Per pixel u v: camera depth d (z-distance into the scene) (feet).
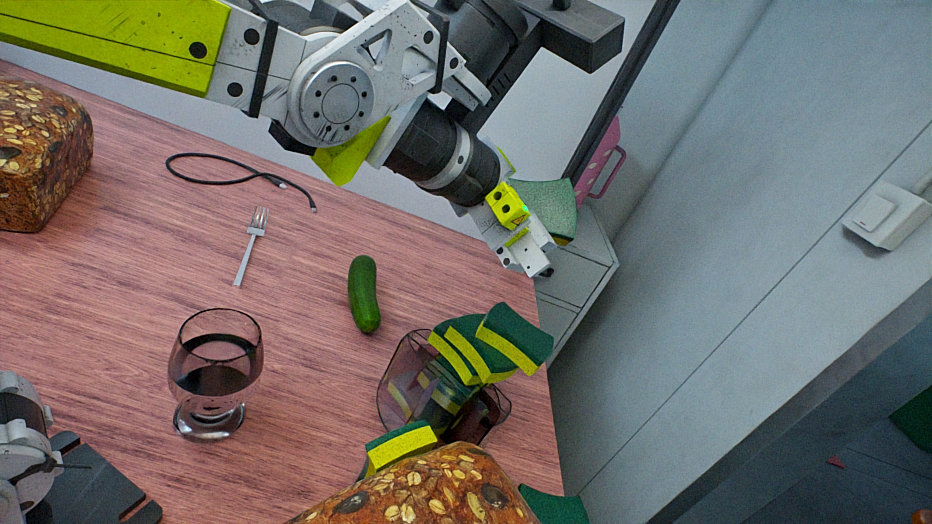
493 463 1.408
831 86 3.110
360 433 1.750
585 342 5.279
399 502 1.167
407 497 1.185
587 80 2.833
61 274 1.834
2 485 0.803
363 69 0.732
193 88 0.606
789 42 3.712
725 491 2.808
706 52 4.444
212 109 3.104
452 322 1.788
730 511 2.904
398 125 0.915
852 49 3.051
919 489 8.557
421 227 3.293
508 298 2.944
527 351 1.705
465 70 0.910
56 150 1.959
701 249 3.830
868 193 2.560
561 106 2.925
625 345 4.424
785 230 3.036
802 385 2.519
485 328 1.736
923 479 8.907
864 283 2.395
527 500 1.677
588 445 4.406
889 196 2.322
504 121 3.001
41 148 1.892
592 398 4.660
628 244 5.141
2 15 0.455
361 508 1.134
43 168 1.868
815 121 3.133
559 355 5.858
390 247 2.917
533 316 2.880
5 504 0.815
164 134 3.019
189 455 1.458
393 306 2.446
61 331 1.637
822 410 2.395
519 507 1.315
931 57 2.496
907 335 2.111
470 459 1.382
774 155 3.399
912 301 2.126
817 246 2.753
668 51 4.471
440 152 1.032
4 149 1.756
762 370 2.807
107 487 1.277
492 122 3.010
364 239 2.880
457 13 0.903
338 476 1.582
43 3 0.468
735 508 2.883
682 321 3.723
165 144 2.922
